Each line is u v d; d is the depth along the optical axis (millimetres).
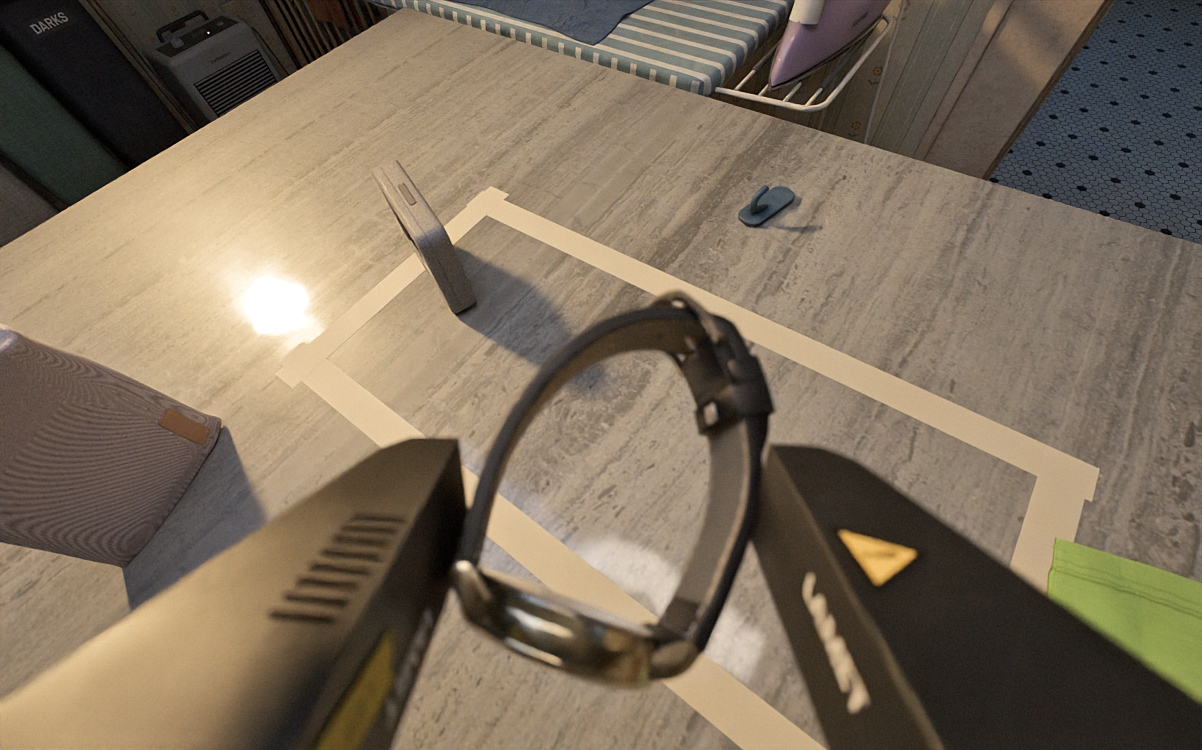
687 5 787
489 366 455
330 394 454
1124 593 317
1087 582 321
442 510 89
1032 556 335
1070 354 411
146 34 1813
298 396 456
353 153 648
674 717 306
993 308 440
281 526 75
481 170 607
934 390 405
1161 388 389
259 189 625
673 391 425
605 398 427
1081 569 326
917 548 71
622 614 339
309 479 411
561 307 484
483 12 836
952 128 867
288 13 2089
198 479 420
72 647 358
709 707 307
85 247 595
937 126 872
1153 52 2037
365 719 60
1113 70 1998
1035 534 342
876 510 78
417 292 510
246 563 68
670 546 359
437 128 662
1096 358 407
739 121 613
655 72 705
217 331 506
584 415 420
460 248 539
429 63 754
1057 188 1690
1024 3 704
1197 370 394
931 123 875
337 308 508
